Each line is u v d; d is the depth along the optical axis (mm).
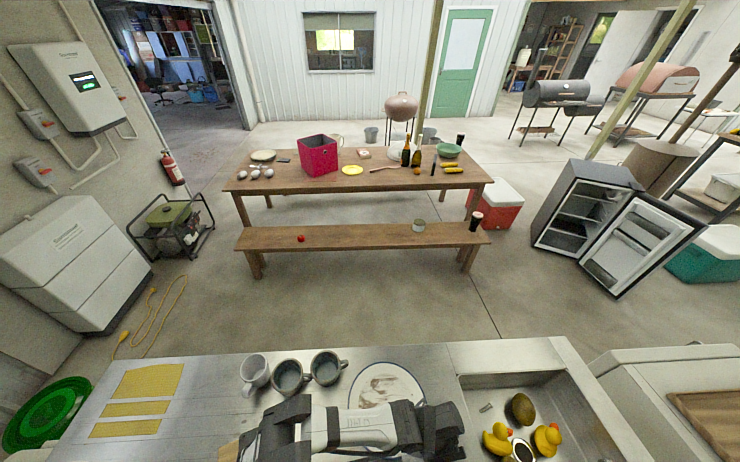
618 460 698
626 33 6142
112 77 2141
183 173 3887
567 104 3958
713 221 2792
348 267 2369
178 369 861
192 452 695
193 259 2423
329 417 429
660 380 878
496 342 927
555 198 2313
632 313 1977
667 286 2175
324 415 428
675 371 900
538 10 9040
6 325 1427
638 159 2686
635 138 4910
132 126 2279
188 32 8958
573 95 4067
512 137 4998
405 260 2434
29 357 1524
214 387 818
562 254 2438
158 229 2359
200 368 864
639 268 1847
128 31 8509
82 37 1904
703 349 959
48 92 1615
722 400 826
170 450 698
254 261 2118
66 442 713
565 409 868
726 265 2025
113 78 2150
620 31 6124
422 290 2160
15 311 1468
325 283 2225
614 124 3717
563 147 4589
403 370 838
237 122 5881
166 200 2623
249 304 2064
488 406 895
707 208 2843
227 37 4415
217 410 770
